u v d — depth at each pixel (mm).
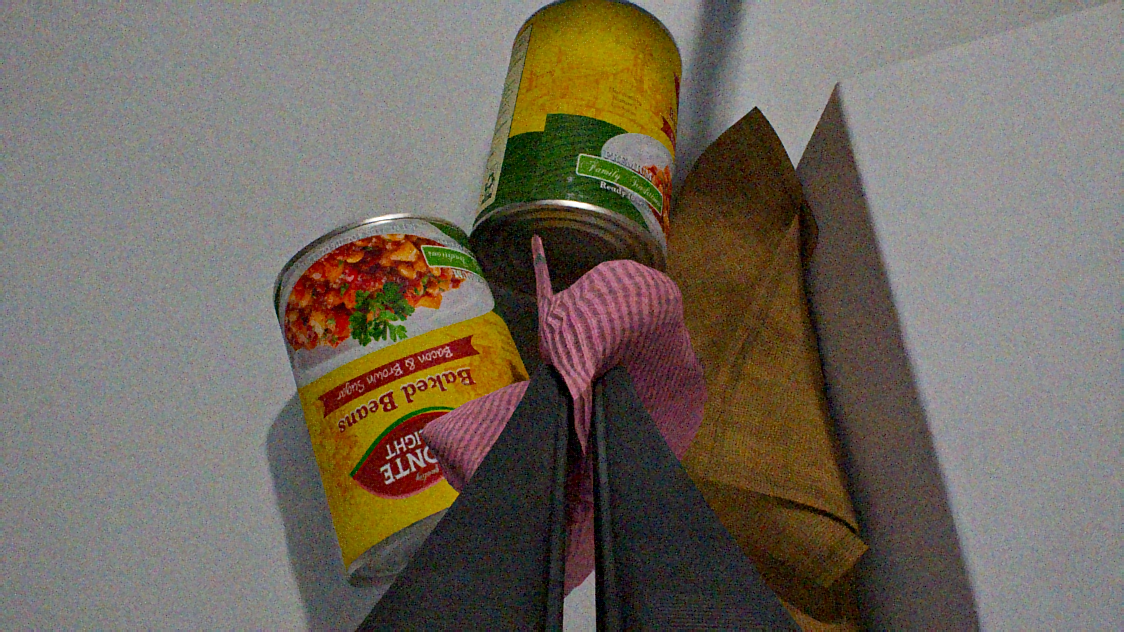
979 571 178
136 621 245
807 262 282
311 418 218
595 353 92
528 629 52
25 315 299
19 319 298
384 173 331
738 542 251
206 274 307
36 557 255
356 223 228
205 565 253
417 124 344
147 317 298
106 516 261
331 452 207
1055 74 222
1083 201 203
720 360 281
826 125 262
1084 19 226
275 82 357
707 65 360
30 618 246
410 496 190
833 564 223
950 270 210
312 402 216
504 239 259
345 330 213
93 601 248
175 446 273
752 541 244
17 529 260
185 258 311
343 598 248
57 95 354
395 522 189
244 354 290
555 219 243
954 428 193
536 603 55
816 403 255
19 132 343
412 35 371
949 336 203
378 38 370
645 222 241
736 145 308
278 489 265
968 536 182
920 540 202
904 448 210
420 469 192
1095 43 221
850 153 242
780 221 297
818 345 276
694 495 68
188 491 265
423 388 203
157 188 328
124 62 363
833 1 380
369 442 199
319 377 214
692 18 375
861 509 241
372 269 220
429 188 327
